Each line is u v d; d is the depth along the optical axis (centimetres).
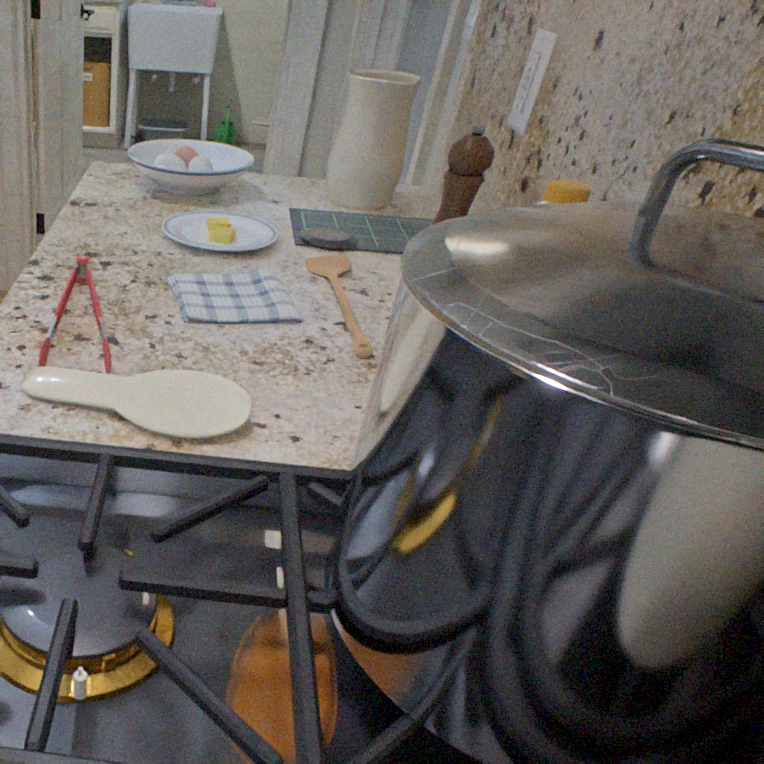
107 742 42.7
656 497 25.9
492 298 29.5
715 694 29.7
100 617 46.5
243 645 48.9
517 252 31.6
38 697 38.9
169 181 122.3
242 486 54.4
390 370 35.5
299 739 37.8
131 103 513.9
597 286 28.4
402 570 35.9
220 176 120.9
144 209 118.7
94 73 506.7
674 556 26.7
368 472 38.1
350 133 118.2
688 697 30.0
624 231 31.8
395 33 229.8
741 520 25.1
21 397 70.2
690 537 26.1
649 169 68.5
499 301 29.3
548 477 28.0
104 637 45.3
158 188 128.6
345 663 48.1
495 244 32.8
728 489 24.7
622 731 31.9
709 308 26.5
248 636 49.6
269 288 91.1
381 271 101.0
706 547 26.1
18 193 296.6
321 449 65.3
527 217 34.9
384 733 38.2
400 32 229.4
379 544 37.3
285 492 54.1
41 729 37.3
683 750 32.0
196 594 46.4
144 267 98.4
